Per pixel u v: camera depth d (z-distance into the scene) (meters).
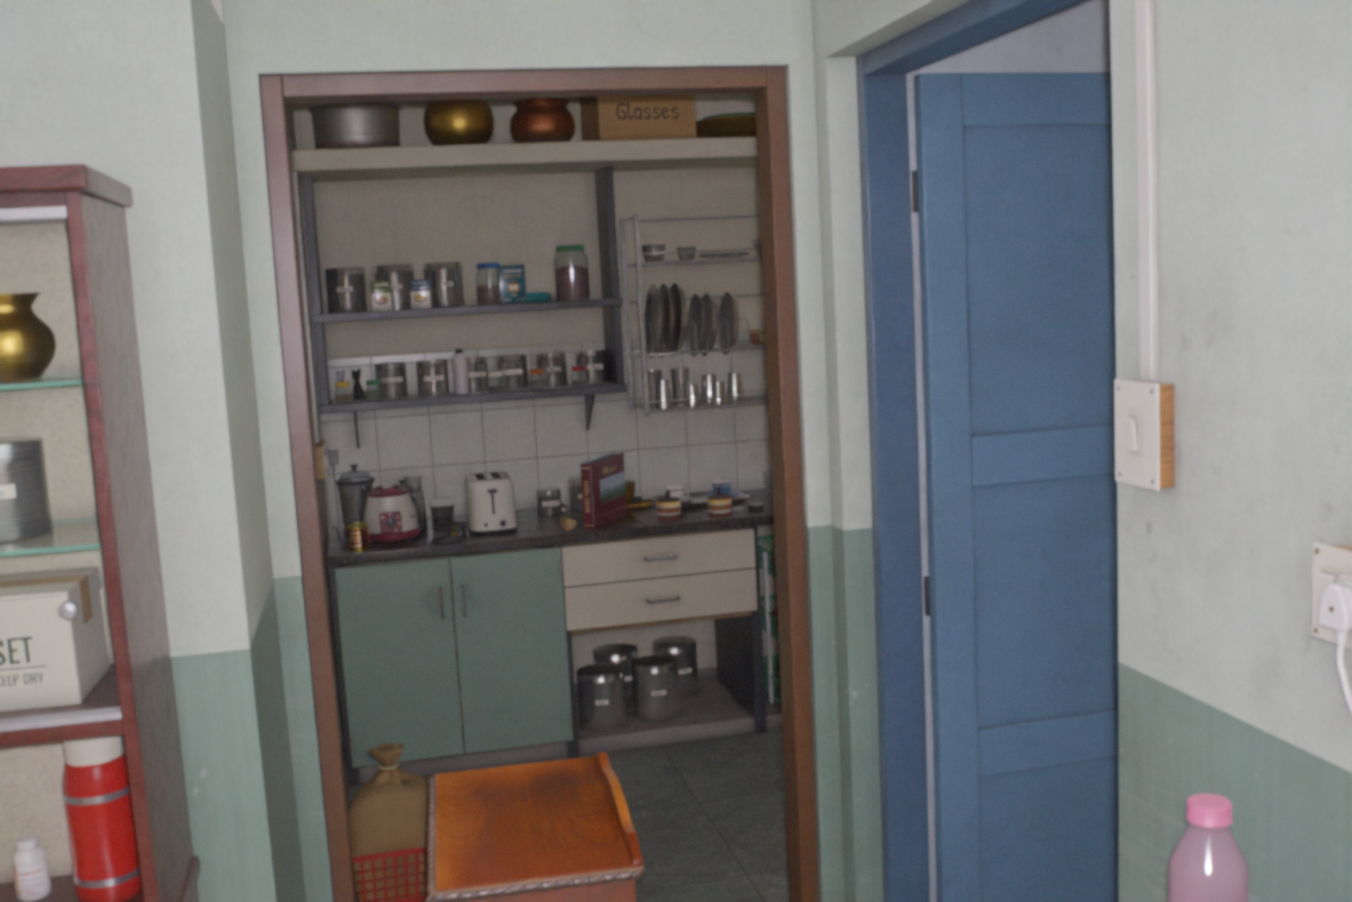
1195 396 1.453
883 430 2.572
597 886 2.374
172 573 1.900
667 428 5.203
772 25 2.541
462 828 2.584
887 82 2.494
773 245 2.619
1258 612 1.374
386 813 3.511
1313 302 1.255
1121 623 1.640
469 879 2.353
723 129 4.759
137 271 1.842
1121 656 1.646
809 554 2.683
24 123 1.786
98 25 1.794
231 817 1.959
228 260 2.084
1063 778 2.718
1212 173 1.390
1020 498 2.621
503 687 4.571
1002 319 2.568
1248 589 1.388
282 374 2.402
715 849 3.858
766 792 4.274
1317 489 1.271
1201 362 1.437
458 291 4.777
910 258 2.545
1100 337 2.622
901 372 2.567
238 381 2.095
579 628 4.611
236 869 1.969
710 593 4.709
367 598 4.427
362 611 4.428
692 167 5.018
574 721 4.666
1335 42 1.195
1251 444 1.365
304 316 4.405
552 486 5.122
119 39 1.802
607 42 2.472
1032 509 2.630
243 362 2.200
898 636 2.630
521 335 5.033
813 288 2.621
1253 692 1.392
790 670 2.738
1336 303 1.225
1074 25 2.688
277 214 2.388
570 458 5.126
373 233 4.863
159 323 1.857
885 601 2.614
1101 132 2.573
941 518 2.575
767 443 5.307
